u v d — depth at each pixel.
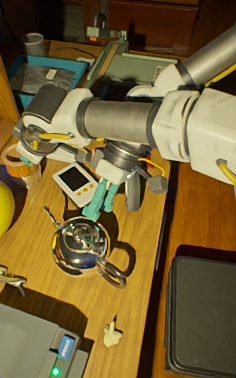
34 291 0.568
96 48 1.190
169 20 2.567
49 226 0.660
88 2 2.374
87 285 0.575
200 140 0.260
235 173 0.270
